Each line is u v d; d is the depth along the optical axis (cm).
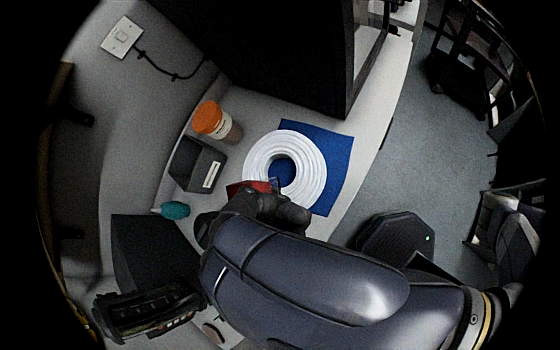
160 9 10.8
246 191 8.5
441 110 89.6
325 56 16.3
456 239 71.1
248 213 6.3
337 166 31.1
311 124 34.3
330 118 33.2
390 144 101.8
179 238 37.9
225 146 40.6
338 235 103.0
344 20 10.0
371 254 73.0
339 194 30.1
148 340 14.5
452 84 71.0
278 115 37.2
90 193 17.8
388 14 22.0
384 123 29.5
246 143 38.6
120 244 19.2
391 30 49.7
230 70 33.3
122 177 27.8
